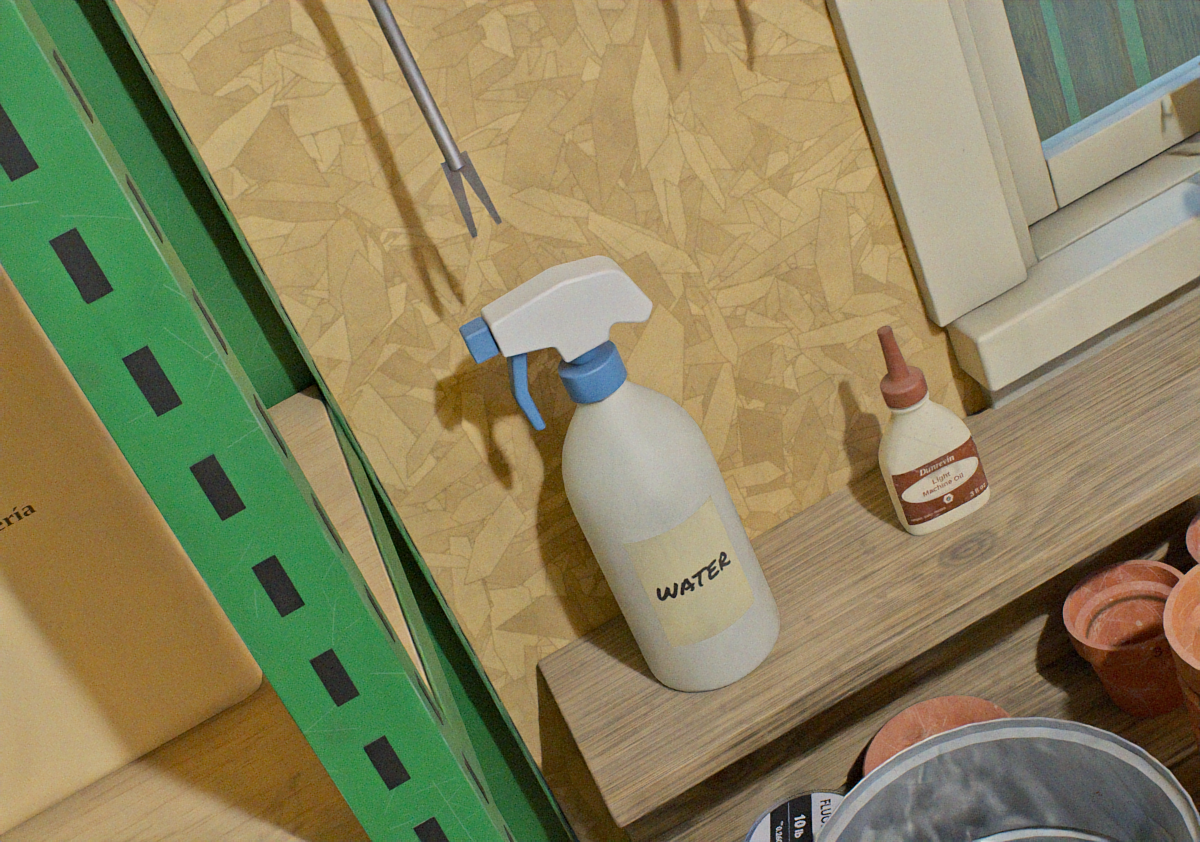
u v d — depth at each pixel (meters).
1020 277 1.013
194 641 0.667
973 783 0.874
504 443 0.966
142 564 0.647
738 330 0.985
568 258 0.933
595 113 0.904
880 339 0.927
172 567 0.651
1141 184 1.054
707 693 0.941
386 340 0.918
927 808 0.877
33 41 0.420
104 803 0.665
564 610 1.024
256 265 0.836
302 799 0.617
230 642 0.674
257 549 0.495
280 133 0.855
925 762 0.867
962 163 0.969
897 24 0.921
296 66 0.845
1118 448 0.972
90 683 0.661
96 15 0.800
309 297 0.895
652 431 0.874
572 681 0.997
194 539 0.487
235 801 0.632
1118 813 0.843
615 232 0.935
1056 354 1.008
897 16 0.919
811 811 1.076
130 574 0.647
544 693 1.044
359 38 0.849
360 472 0.851
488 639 1.015
